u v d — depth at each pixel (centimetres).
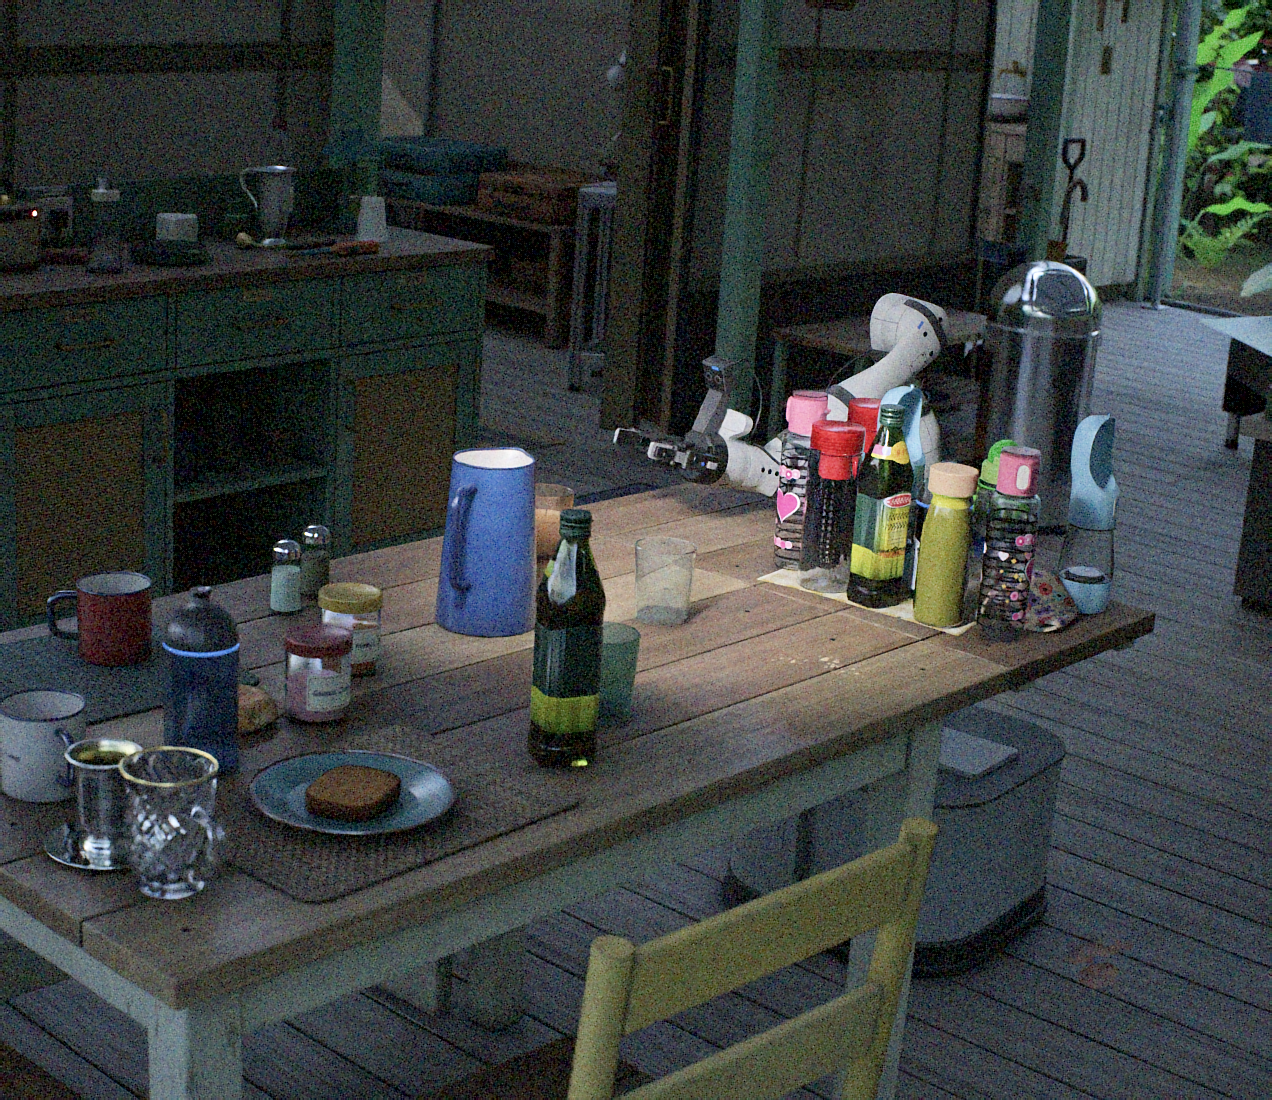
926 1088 296.9
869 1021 180.3
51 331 384.2
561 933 337.3
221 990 165.9
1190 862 378.8
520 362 774.3
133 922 171.0
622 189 627.4
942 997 324.0
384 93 921.2
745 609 263.6
